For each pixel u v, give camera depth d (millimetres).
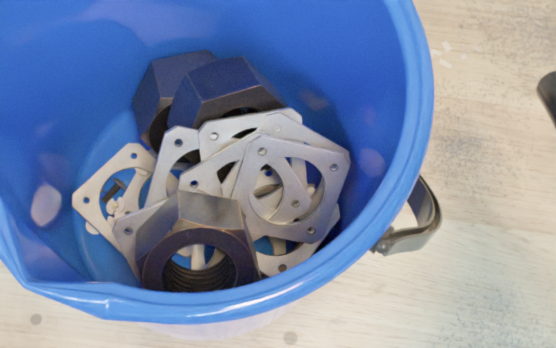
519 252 771
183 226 620
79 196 742
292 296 485
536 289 762
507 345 746
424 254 768
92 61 688
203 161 657
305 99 748
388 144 561
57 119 686
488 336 748
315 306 751
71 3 614
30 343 734
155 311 478
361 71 622
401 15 539
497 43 831
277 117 660
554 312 756
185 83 679
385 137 577
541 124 808
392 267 763
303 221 682
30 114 632
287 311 743
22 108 615
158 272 632
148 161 762
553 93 555
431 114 520
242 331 712
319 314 749
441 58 824
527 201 785
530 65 825
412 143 513
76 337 737
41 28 602
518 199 785
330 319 748
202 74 677
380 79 588
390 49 556
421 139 512
